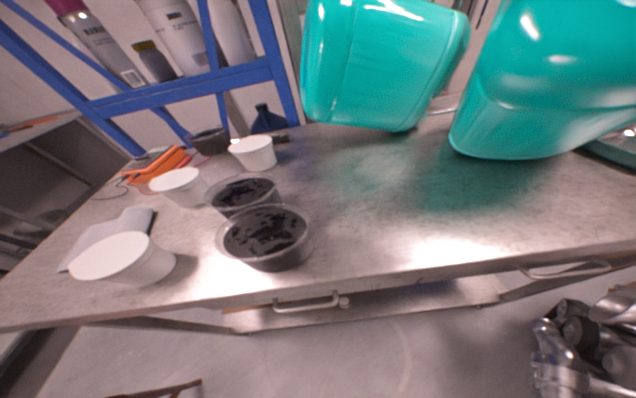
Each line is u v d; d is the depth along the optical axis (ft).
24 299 0.954
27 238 4.718
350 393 2.481
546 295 2.835
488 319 2.760
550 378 1.391
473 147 0.953
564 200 0.805
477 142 0.891
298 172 1.315
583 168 0.905
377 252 0.791
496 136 0.789
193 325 2.050
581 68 0.446
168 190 1.092
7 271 4.088
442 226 0.822
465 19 0.937
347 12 0.803
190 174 1.157
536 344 2.492
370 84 1.027
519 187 0.894
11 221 4.546
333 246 0.849
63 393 3.061
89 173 6.002
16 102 4.310
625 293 1.327
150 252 0.797
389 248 0.794
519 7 0.456
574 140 0.740
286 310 1.079
